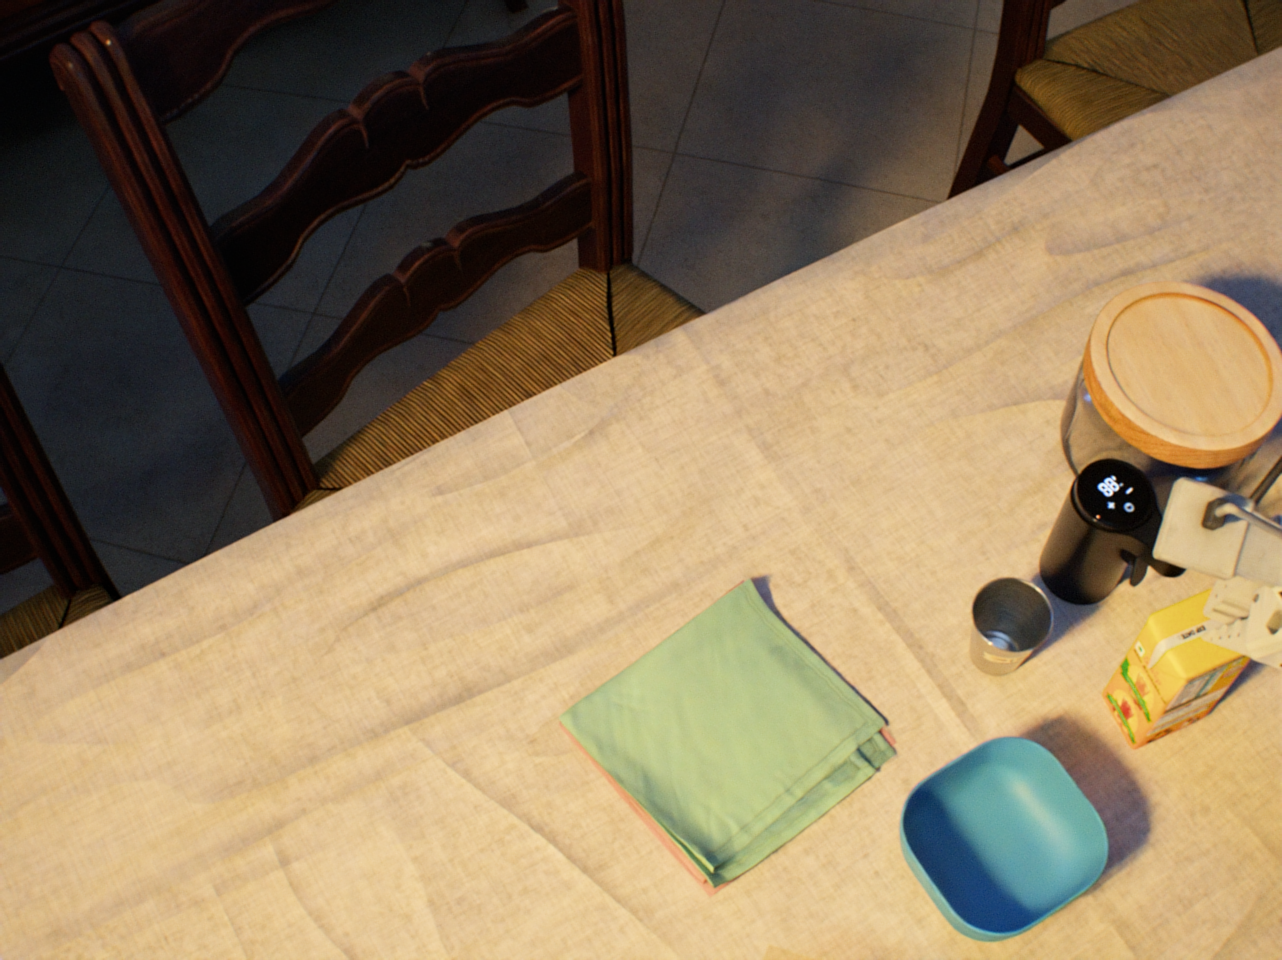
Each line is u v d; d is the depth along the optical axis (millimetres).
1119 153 1053
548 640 865
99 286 2016
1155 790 810
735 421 936
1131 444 850
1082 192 1034
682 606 879
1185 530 615
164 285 1051
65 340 1964
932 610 877
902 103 2194
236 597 861
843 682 848
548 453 915
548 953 767
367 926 775
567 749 831
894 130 2162
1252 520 578
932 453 935
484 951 767
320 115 2192
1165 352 866
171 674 839
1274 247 1030
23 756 810
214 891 784
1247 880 778
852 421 943
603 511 904
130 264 2037
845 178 2107
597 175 1311
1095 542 818
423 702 844
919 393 955
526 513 899
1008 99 1618
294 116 2193
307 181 1093
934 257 999
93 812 801
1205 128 1072
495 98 1186
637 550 895
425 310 1288
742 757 819
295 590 866
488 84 1171
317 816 808
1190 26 1618
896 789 815
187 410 1896
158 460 1854
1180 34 1610
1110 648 860
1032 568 891
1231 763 817
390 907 781
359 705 841
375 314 1238
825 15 2307
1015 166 1821
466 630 865
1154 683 774
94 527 1800
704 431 931
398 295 1247
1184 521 616
